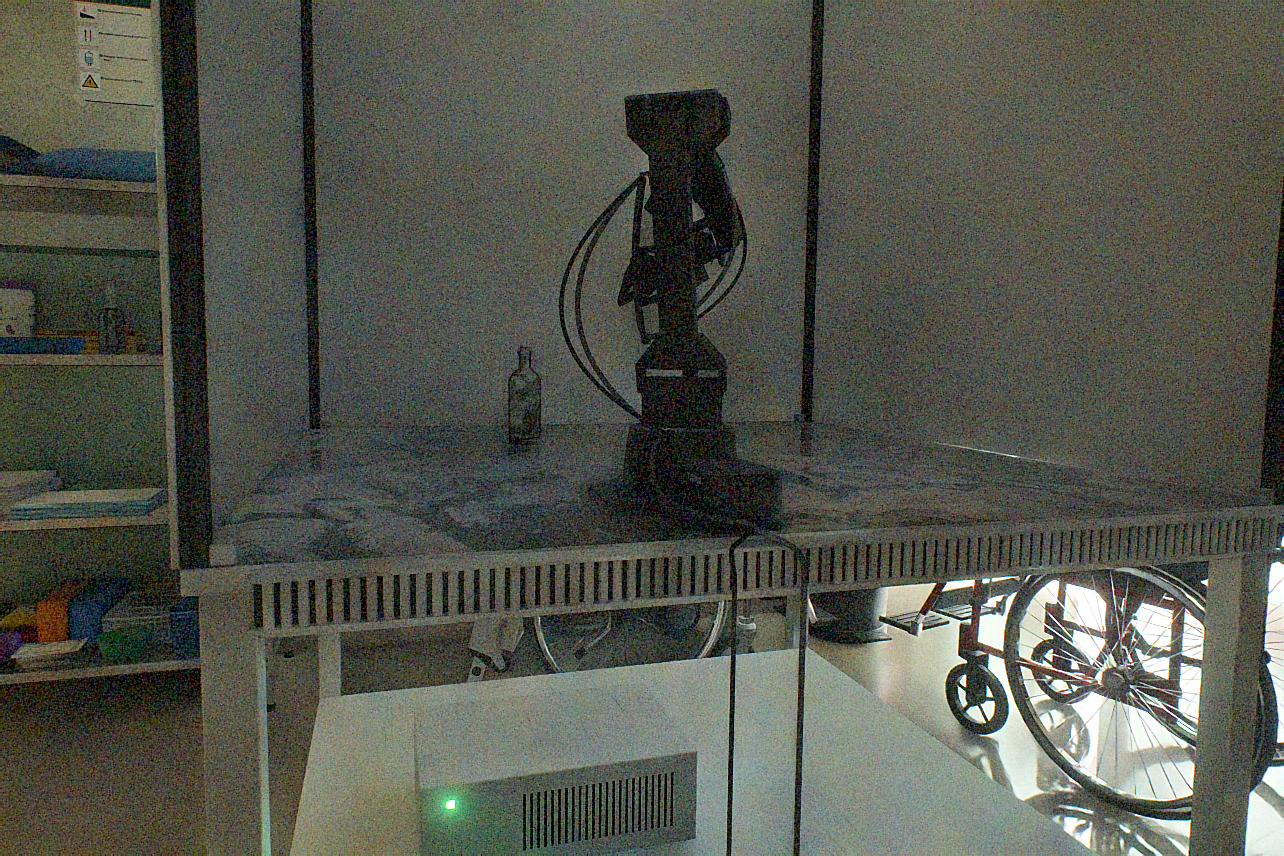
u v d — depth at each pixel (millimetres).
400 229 1747
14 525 1991
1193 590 1625
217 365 783
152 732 2063
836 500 956
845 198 1882
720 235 1106
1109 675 1751
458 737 1267
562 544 726
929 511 896
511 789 1154
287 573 634
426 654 2608
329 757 1479
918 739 1573
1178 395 1097
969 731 2119
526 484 1044
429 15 1728
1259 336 994
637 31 1857
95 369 2399
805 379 2032
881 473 1174
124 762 1913
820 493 1002
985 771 1917
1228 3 1025
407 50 1721
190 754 1954
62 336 2220
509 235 1813
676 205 874
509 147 1798
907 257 1662
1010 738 2083
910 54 1643
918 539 785
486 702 1393
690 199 880
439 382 1797
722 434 920
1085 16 1234
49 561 2408
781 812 1319
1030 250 1345
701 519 792
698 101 848
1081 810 1757
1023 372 1363
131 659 2119
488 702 1393
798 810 740
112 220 2379
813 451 1424
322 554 681
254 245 1016
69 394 2386
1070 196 1265
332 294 1719
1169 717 1702
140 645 2123
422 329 1777
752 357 2005
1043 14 1312
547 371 1863
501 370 1833
